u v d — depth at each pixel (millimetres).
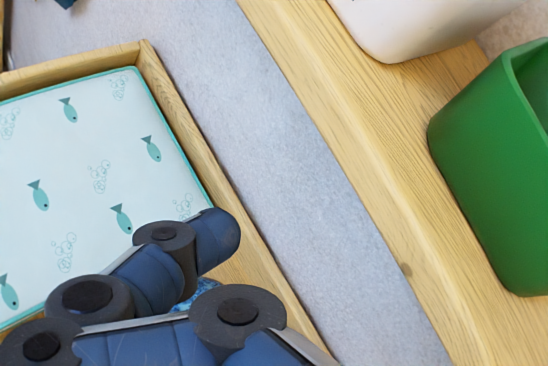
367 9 156
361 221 395
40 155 406
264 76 417
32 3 897
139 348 62
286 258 504
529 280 145
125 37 597
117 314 83
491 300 155
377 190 153
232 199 497
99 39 667
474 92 139
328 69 154
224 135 503
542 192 129
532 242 139
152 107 504
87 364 58
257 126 453
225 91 471
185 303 414
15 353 57
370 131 152
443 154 157
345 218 409
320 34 160
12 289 345
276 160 451
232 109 474
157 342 63
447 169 158
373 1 152
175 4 479
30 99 424
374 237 390
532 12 221
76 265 387
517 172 134
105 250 408
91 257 398
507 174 138
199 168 514
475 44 250
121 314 83
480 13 159
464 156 150
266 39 165
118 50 491
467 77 220
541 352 164
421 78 189
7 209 369
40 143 410
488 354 143
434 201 157
